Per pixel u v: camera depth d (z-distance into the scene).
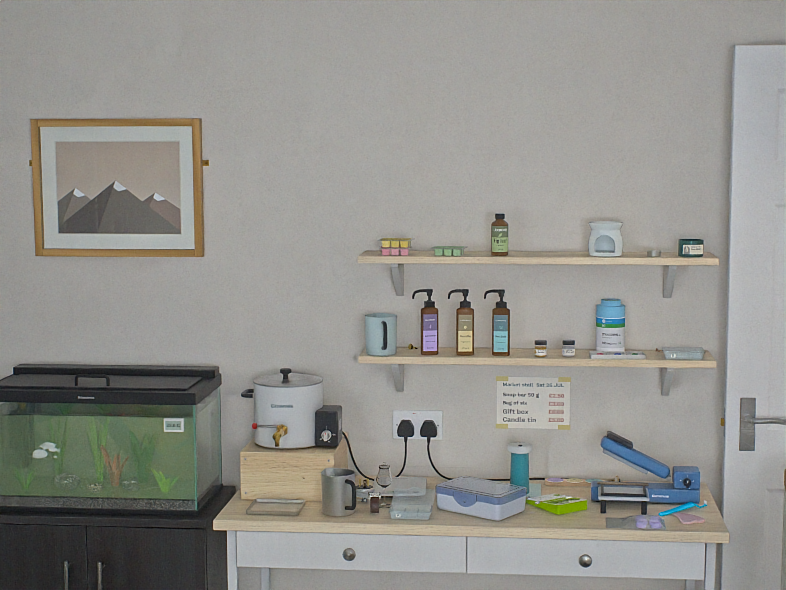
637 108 3.876
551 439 4.013
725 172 3.873
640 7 3.842
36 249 4.065
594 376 3.979
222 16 3.959
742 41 3.826
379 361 3.848
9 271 4.113
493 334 3.847
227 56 3.972
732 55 3.833
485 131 3.925
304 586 4.141
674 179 3.889
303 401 3.783
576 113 3.894
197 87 3.991
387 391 4.044
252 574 4.153
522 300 3.973
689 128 3.868
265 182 4.005
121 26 3.991
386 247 3.832
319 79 3.954
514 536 3.527
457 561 3.562
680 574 3.509
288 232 4.016
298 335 4.050
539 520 3.585
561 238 3.940
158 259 4.064
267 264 4.034
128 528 3.765
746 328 3.771
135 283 4.080
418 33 3.910
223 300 4.060
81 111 4.033
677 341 3.943
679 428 3.973
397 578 4.110
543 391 3.996
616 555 3.519
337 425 3.800
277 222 4.016
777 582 3.849
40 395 3.780
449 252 3.817
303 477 3.770
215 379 3.966
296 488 3.776
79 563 3.791
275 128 3.983
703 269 3.912
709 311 3.924
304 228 4.010
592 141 3.899
